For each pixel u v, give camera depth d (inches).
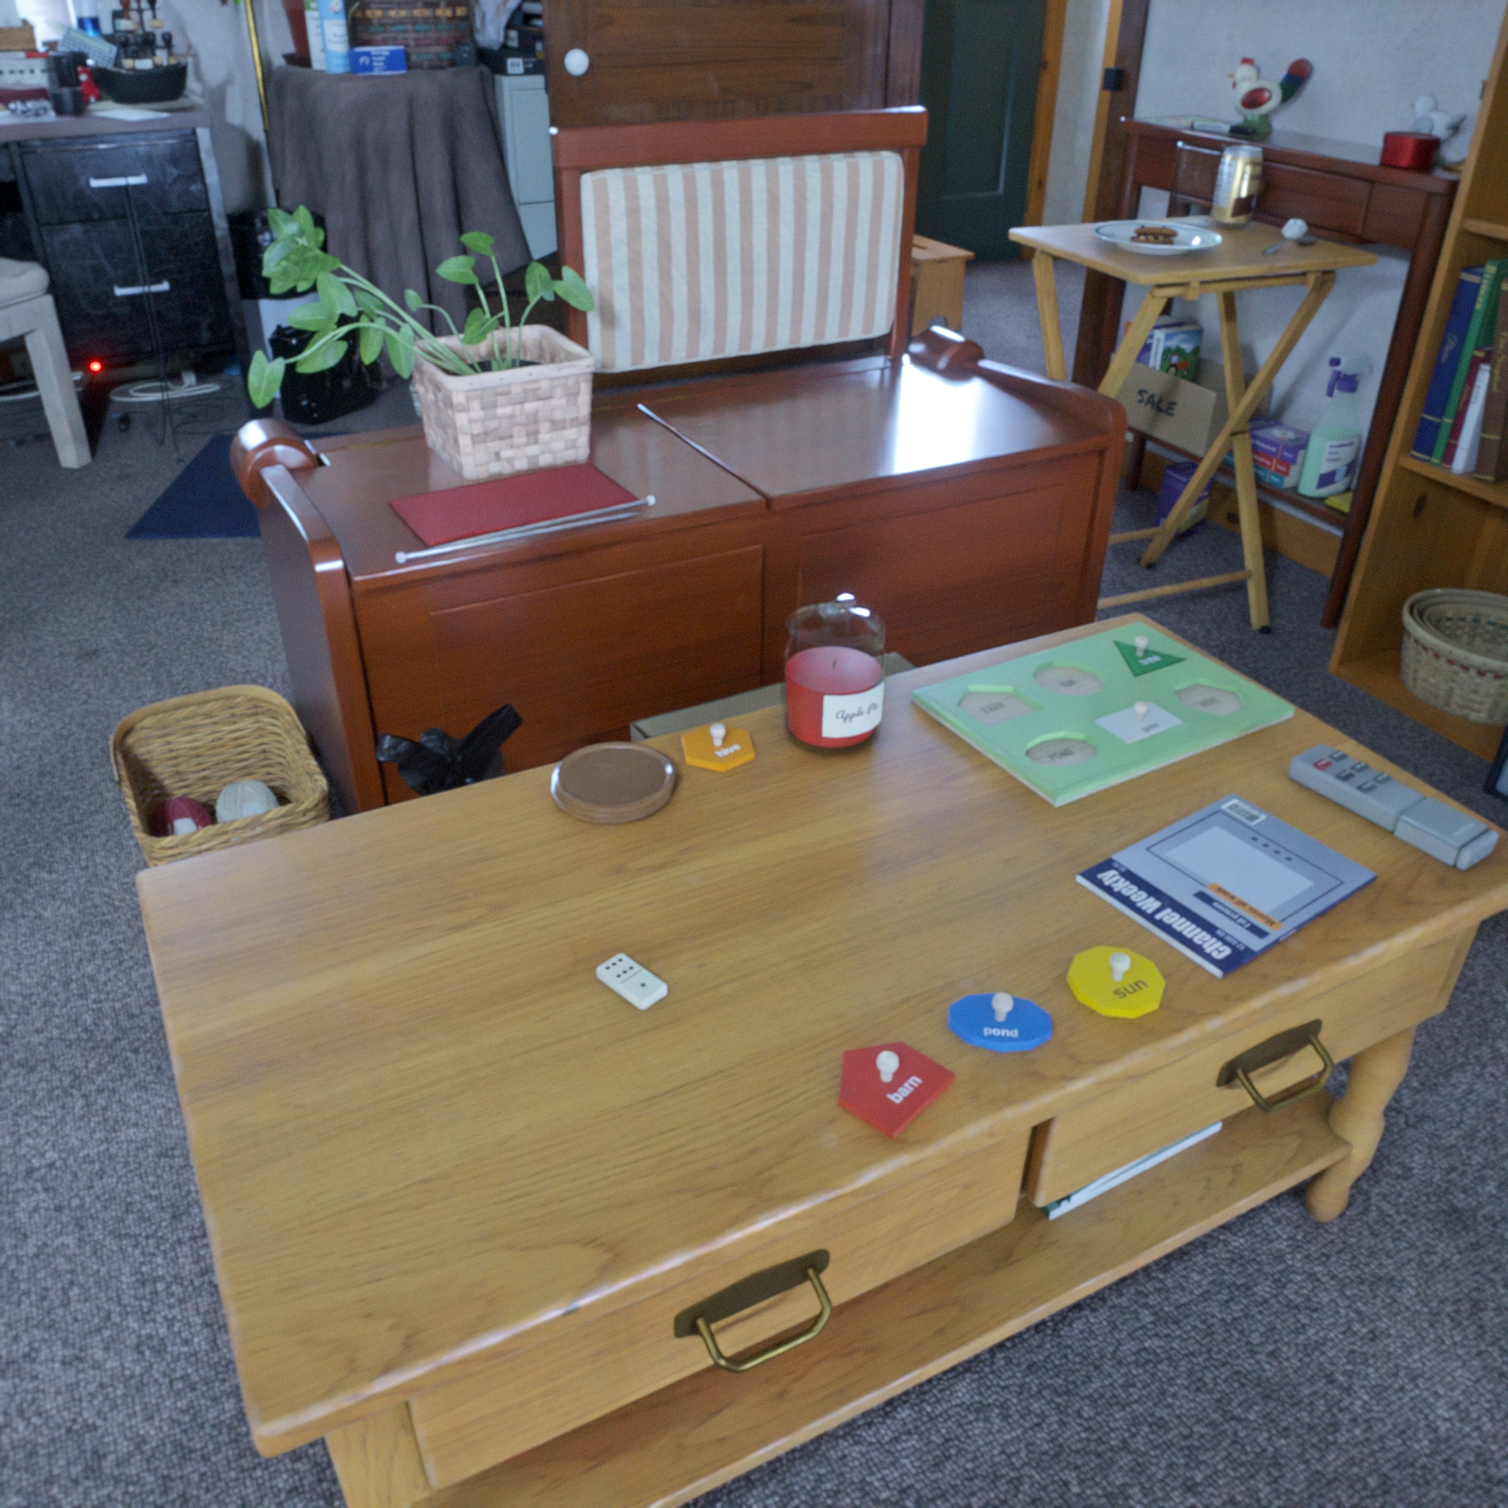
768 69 127.33
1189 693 48.08
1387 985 39.32
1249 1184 45.16
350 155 123.85
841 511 67.51
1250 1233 49.13
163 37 116.44
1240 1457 41.74
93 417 125.06
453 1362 25.80
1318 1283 47.27
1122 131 96.48
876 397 77.55
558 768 42.41
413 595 58.55
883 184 77.48
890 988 34.81
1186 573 99.73
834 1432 42.44
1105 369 105.70
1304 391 97.67
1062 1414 43.00
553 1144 30.22
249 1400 24.82
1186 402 98.82
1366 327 91.54
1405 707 81.94
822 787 42.85
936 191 181.59
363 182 126.32
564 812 41.49
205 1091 31.40
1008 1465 41.53
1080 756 44.34
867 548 69.22
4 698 81.84
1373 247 89.42
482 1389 27.79
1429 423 76.30
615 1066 32.32
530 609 61.46
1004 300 172.37
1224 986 34.98
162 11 129.58
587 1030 33.36
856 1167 29.76
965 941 36.45
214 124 136.75
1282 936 36.46
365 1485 28.39
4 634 89.20
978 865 39.40
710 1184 29.31
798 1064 32.45
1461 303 72.59
